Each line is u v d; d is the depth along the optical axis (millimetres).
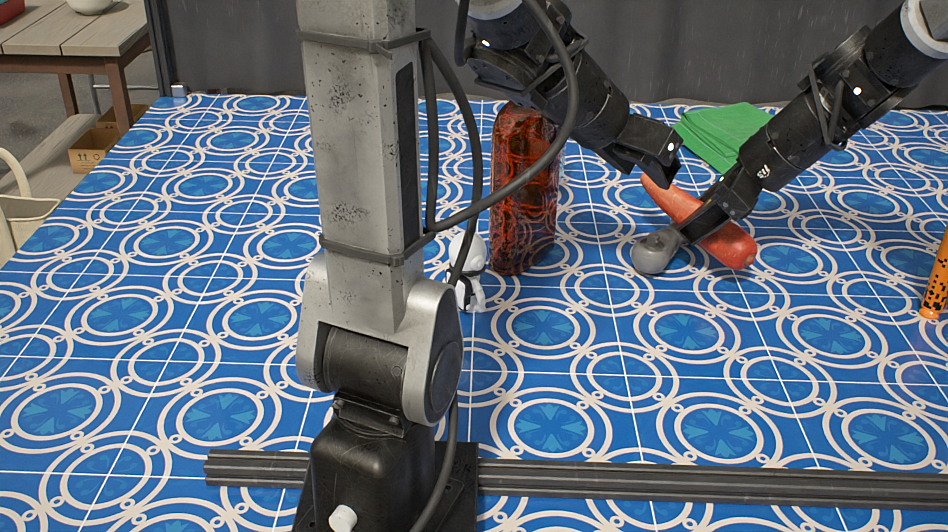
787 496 647
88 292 886
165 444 699
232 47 1363
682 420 730
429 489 586
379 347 521
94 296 880
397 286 493
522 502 650
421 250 509
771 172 821
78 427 715
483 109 1328
